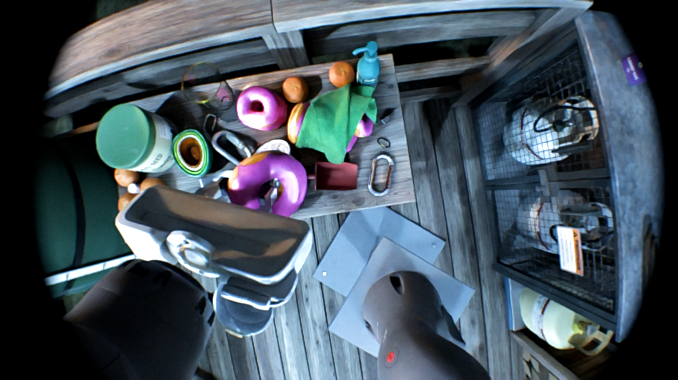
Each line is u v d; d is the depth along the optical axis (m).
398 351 0.454
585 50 0.664
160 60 1.548
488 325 1.470
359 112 0.606
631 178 0.638
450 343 0.463
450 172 1.501
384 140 0.701
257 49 0.727
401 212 1.495
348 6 0.547
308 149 0.701
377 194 0.685
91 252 0.773
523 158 1.337
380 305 0.725
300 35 0.645
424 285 0.769
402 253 0.821
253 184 0.317
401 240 1.477
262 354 1.473
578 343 1.071
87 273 0.763
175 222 0.268
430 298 0.716
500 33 0.800
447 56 1.536
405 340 0.469
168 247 0.257
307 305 1.481
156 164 0.641
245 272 0.233
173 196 0.291
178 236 0.238
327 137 0.609
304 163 0.700
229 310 1.305
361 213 1.484
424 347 0.441
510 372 1.458
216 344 1.476
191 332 0.189
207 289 1.487
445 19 0.726
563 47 0.768
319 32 0.727
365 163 0.699
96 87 0.728
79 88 0.728
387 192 0.696
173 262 0.267
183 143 0.665
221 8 0.549
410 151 1.506
